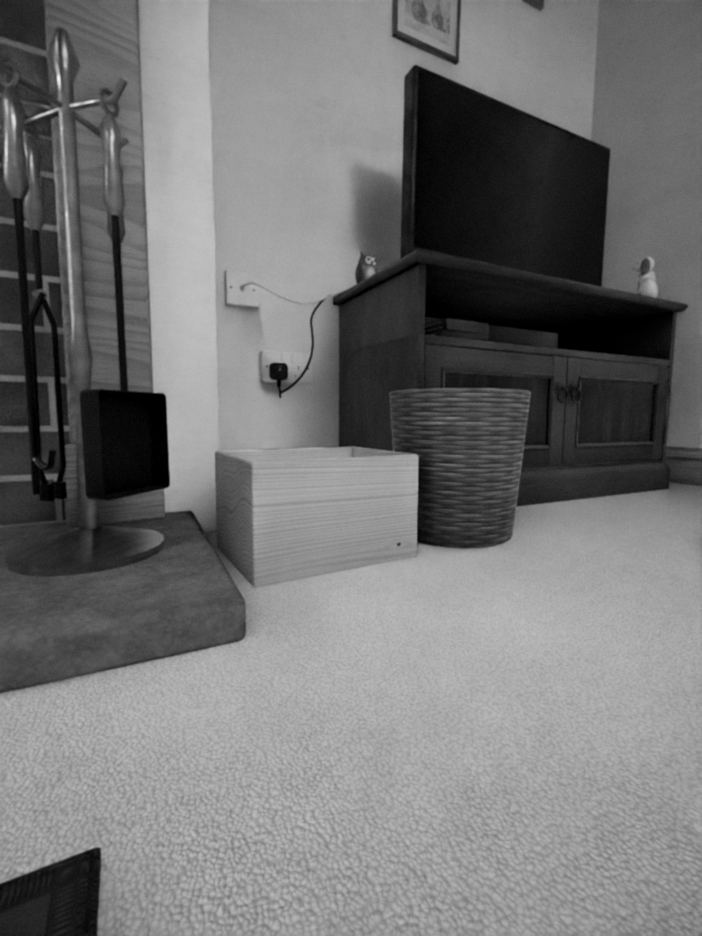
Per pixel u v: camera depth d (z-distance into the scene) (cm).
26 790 26.0
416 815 24.5
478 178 116.7
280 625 46.5
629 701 34.5
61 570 47.9
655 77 151.2
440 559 68.2
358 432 118.6
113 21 65.4
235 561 63.5
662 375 131.3
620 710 33.4
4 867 21.6
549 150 126.7
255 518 55.6
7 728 31.1
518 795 25.9
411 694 35.2
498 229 121.2
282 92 120.1
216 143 114.0
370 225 135.1
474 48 145.6
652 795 25.9
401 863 21.9
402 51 134.4
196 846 22.7
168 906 19.9
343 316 124.1
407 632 45.2
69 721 31.8
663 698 34.9
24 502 68.4
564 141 128.9
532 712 33.1
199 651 41.3
